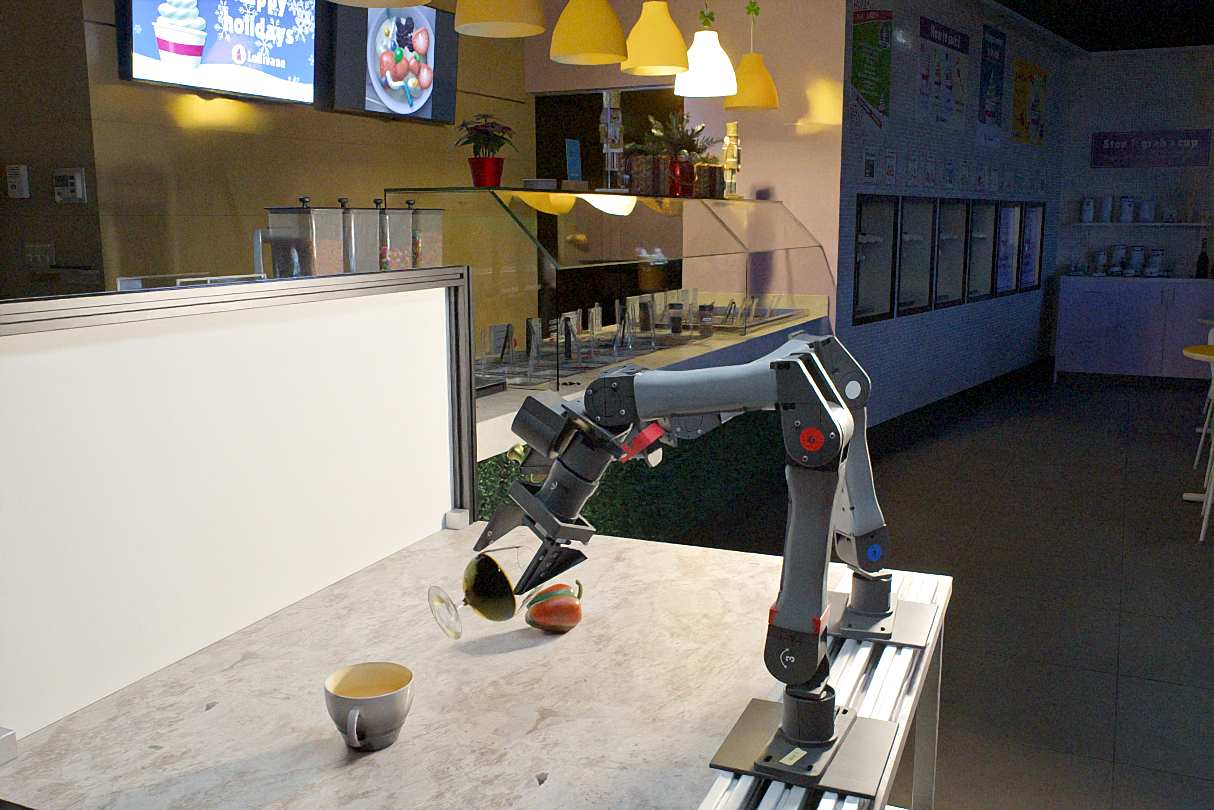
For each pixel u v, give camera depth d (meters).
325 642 1.713
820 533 1.211
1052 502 5.289
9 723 1.375
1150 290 8.729
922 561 4.384
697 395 1.239
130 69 3.832
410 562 2.114
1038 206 8.863
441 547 2.210
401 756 1.347
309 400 1.892
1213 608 3.840
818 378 1.250
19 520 1.371
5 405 1.342
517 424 1.332
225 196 4.371
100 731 1.414
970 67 7.182
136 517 1.548
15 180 3.969
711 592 1.938
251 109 4.464
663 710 1.472
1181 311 8.654
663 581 1.998
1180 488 5.553
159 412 1.575
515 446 1.595
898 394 6.692
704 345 4.404
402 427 2.169
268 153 4.569
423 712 1.468
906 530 4.822
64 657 1.448
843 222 5.776
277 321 1.801
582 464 1.308
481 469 2.893
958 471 5.947
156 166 4.053
